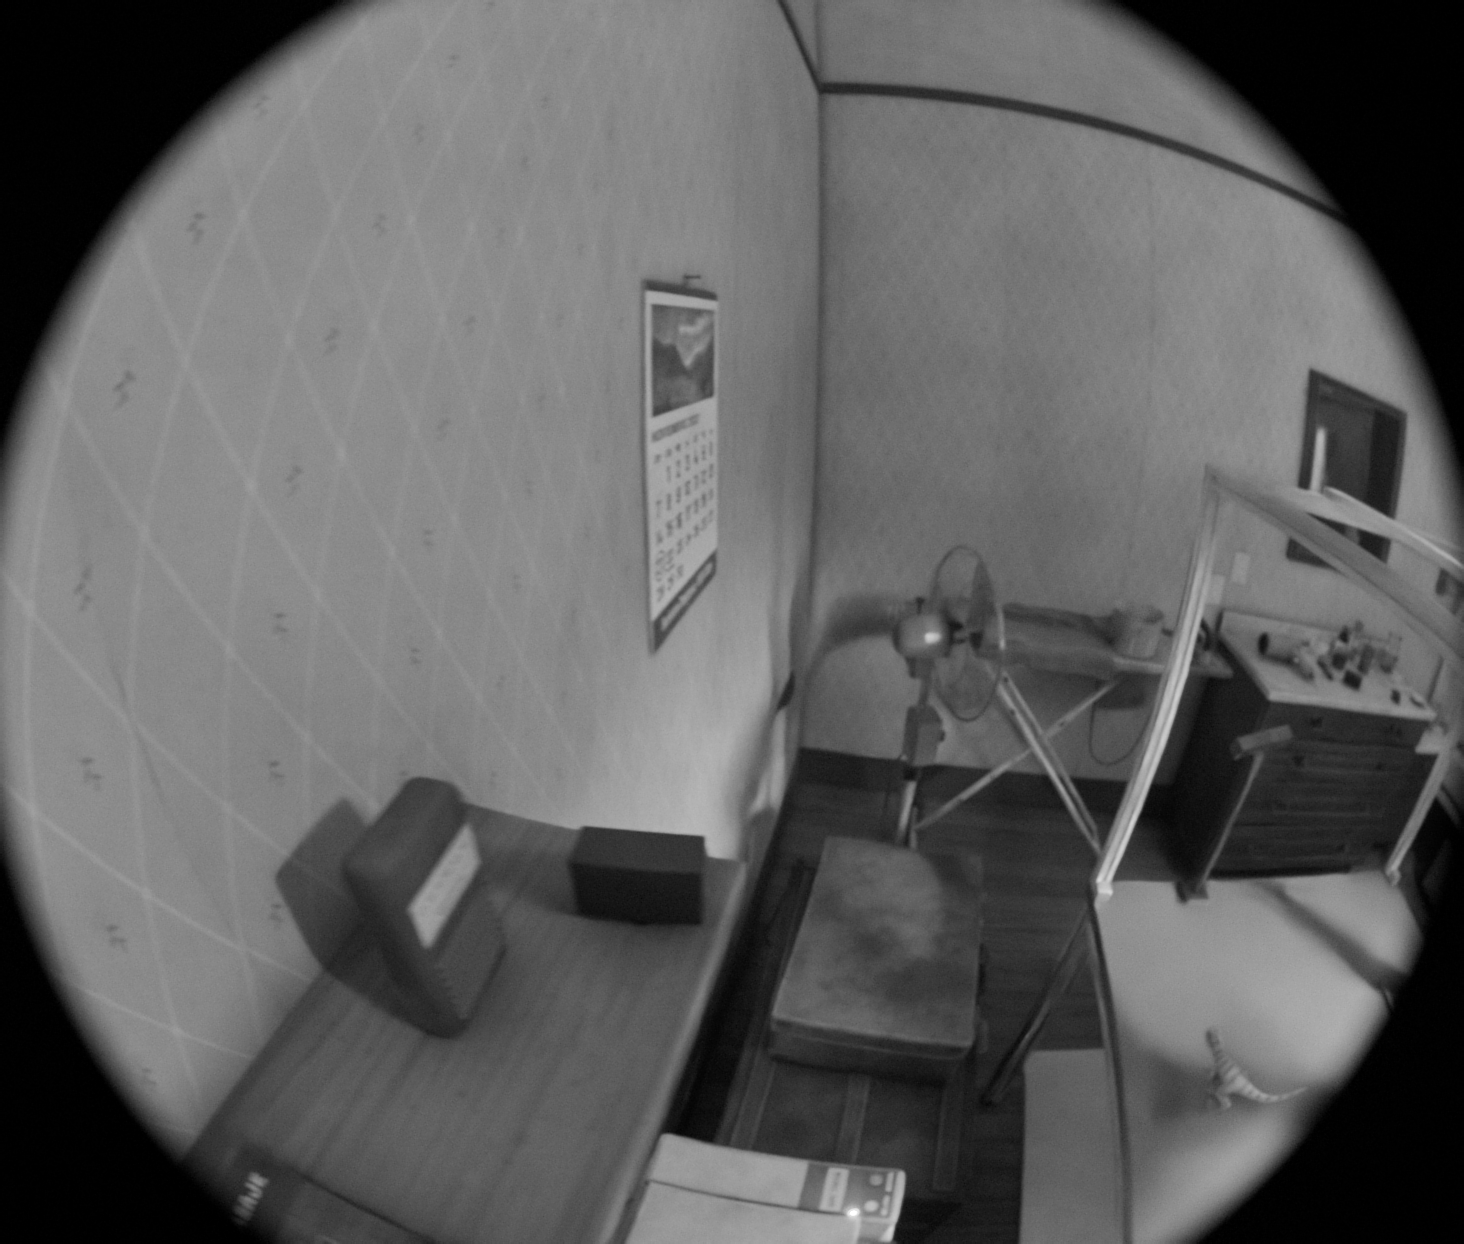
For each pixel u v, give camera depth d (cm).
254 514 25.7
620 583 73.2
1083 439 199.7
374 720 36.6
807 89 148.8
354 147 24.2
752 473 132.1
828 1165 68.9
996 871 228.6
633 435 71.1
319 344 27.3
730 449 112.9
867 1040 105.6
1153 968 90.3
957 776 263.8
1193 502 196.1
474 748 48.1
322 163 22.7
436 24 24.7
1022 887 219.9
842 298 201.0
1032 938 197.7
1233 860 193.4
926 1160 92.4
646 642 83.6
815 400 215.3
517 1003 31.6
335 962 32.0
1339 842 177.4
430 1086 25.9
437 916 27.0
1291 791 176.4
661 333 73.0
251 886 26.5
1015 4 130.9
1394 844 184.8
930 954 120.2
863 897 135.5
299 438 27.7
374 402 32.7
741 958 192.2
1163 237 159.8
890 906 132.7
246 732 26.5
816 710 267.0
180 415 20.0
